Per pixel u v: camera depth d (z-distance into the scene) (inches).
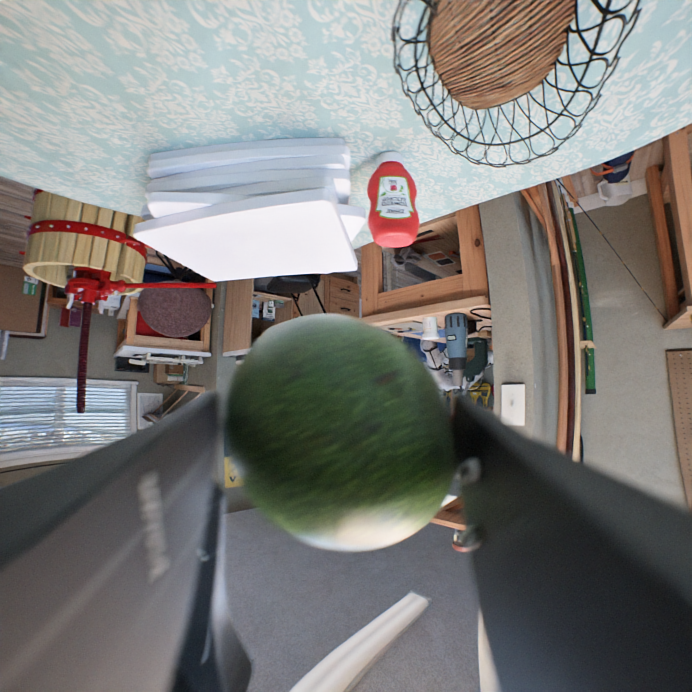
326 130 16.36
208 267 23.38
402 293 47.43
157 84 12.21
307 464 2.44
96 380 127.00
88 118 13.77
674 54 11.33
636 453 54.29
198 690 4.39
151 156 16.63
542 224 46.31
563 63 10.57
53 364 115.49
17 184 58.97
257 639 48.15
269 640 48.07
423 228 47.85
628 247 58.12
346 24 10.11
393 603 59.47
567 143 15.51
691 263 37.51
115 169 17.67
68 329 120.80
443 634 49.16
